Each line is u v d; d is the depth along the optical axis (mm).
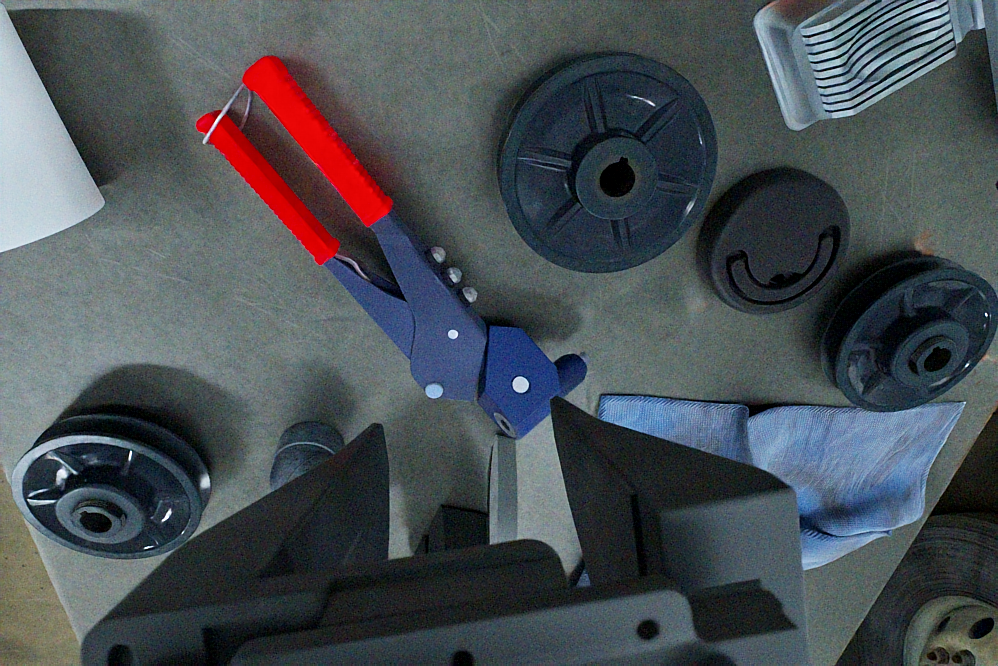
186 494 407
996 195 401
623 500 93
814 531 518
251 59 310
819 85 320
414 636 61
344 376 414
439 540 458
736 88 346
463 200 361
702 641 63
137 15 294
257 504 105
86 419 389
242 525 96
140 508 391
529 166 318
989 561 1572
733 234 368
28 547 1589
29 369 384
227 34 303
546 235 335
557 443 153
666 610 63
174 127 322
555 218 333
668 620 63
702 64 337
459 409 440
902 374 407
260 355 399
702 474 91
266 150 334
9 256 347
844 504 531
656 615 63
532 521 508
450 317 361
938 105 364
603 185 333
